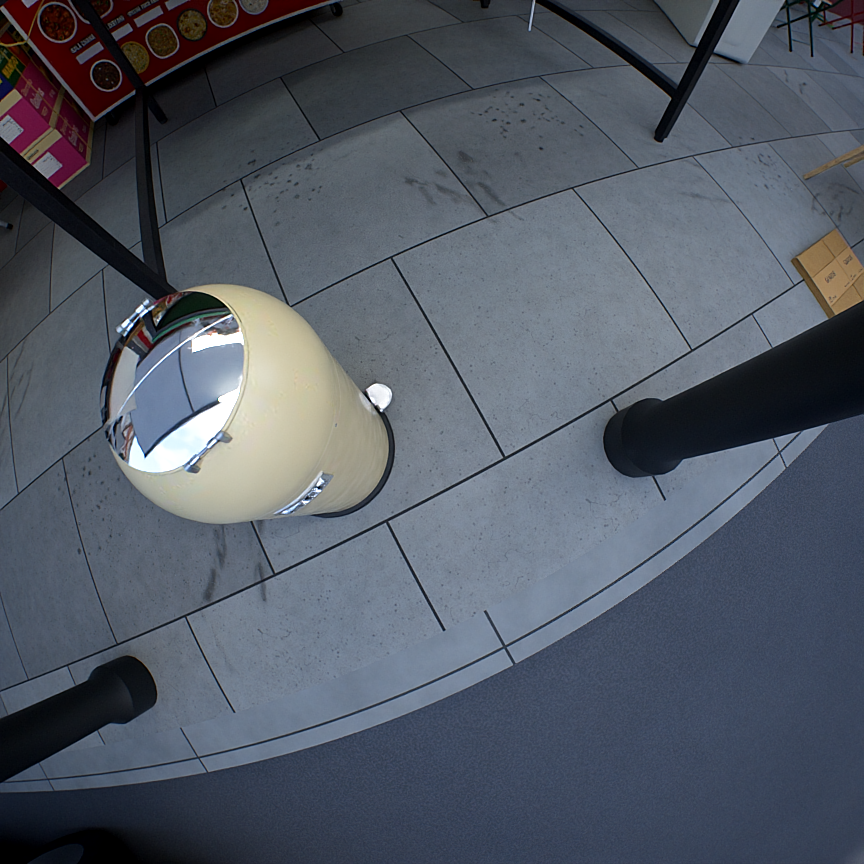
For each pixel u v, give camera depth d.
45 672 0.725
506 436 0.855
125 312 0.950
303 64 1.178
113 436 0.296
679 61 1.192
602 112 1.077
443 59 1.152
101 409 0.306
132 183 1.073
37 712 0.412
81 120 1.090
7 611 0.761
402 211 0.982
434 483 0.837
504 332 0.903
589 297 0.920
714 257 0.948
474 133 1.047
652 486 0.825
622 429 0.749
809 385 0.304
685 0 1.104
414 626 0.777
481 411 0.867
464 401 0.872
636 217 0.974
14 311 0.987
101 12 0.680
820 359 0.283
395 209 0.984
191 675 0.748
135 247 1.001
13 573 0.789
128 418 0.289
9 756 0.295
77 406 0.895
